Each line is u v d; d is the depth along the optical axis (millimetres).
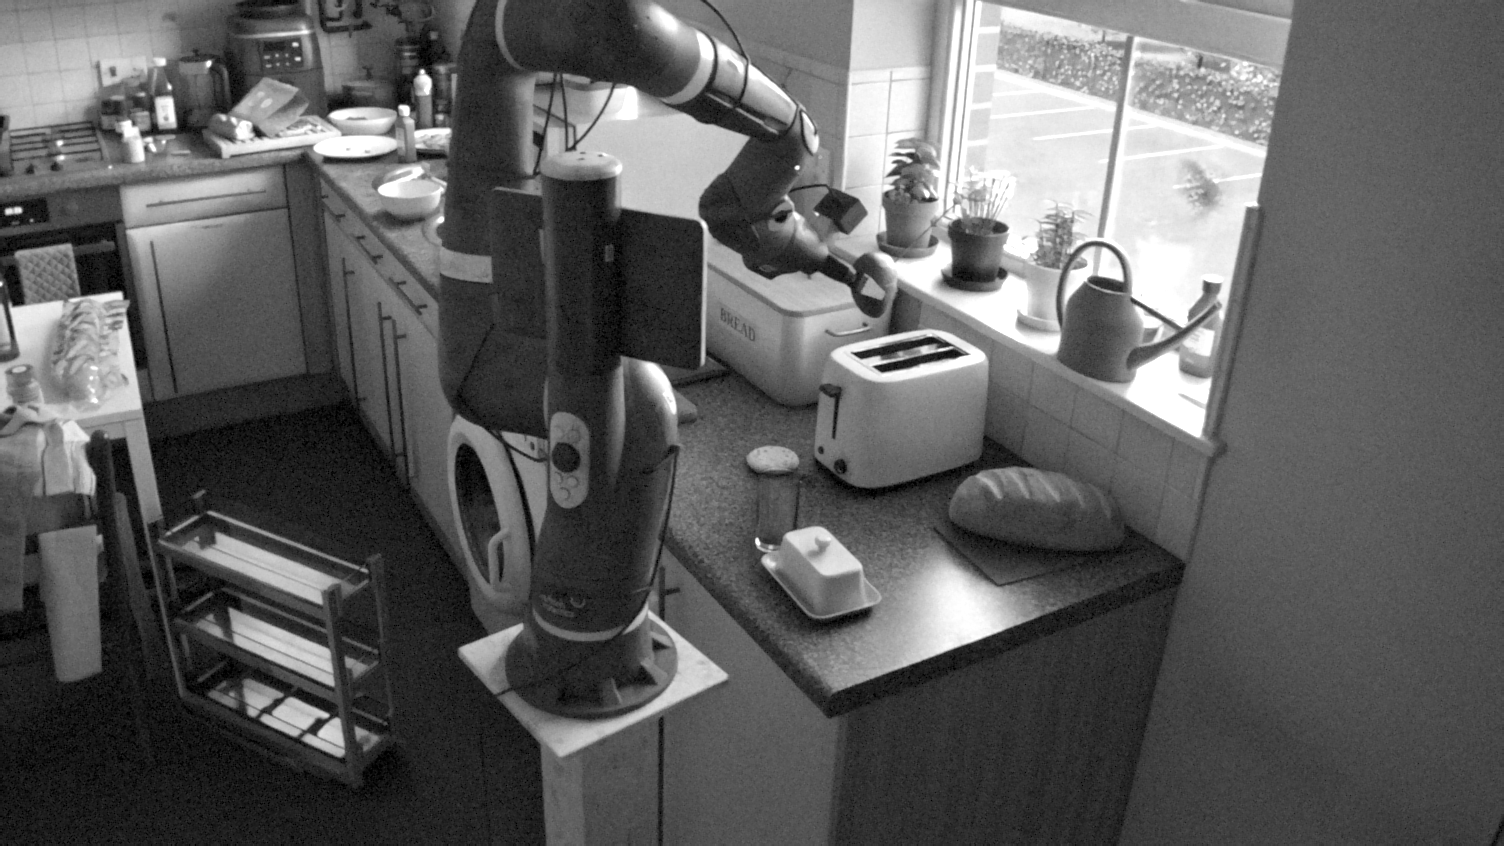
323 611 2372
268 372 4022
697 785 2006
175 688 2856
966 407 1959
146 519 2618
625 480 1355
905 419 1901
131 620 2507
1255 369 1623
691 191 2402
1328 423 1537
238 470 3808
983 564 1765
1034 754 1792
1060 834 1924
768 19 2506
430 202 3114
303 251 3928
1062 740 1816
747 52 2587
